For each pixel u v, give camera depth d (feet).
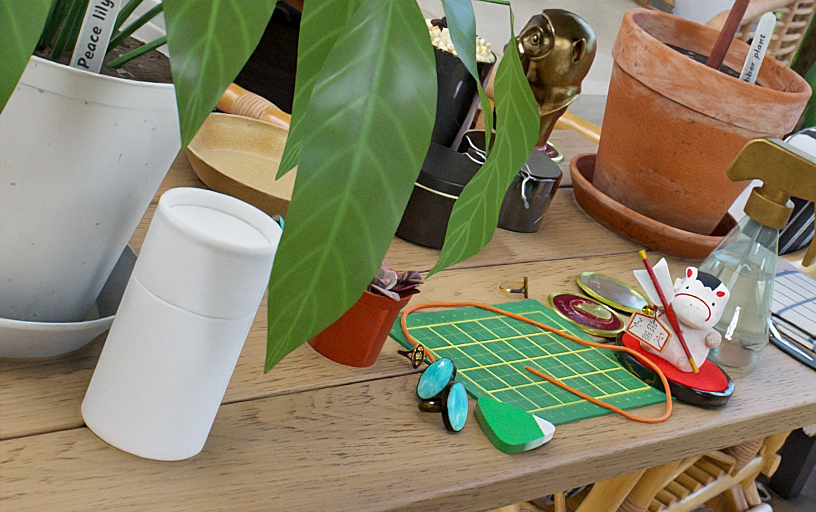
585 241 5.181
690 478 7.789
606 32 11.039
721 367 4.691
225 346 3.219
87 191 3.304
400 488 3.476
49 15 3.421
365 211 2.946
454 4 3.474
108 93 3.217
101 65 3.476
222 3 2.777
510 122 3.685
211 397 3.251
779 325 5.118
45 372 3.366
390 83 2.959
